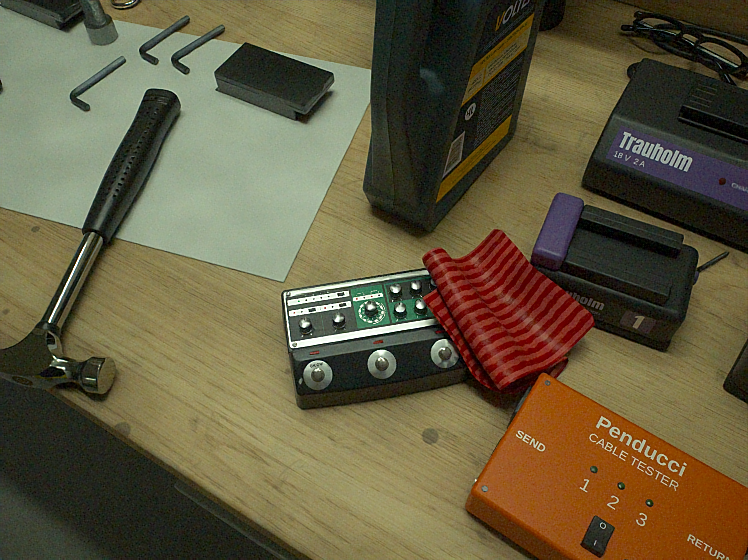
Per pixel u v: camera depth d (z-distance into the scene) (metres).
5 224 0.578
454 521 0.428
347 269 0.544
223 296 0.531
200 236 0.565
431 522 0.428
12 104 0.667
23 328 0.517
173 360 0.499
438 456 0.453
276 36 0.725
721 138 0.537
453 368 0.466
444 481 0.443
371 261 0.548
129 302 0.529
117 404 0.479
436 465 0.449
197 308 0.525
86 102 0.666
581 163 0.608
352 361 0.463
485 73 0.492
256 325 0.515
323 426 0.467
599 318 0.497
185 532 1.289
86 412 0.485
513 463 0.407
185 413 0.474
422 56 0.459
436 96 0.462
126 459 1.375
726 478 0.399
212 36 0.721
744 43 0.700
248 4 0.760
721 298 0.522
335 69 0.689
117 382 0.489
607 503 0.392
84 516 1.310
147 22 0.744
